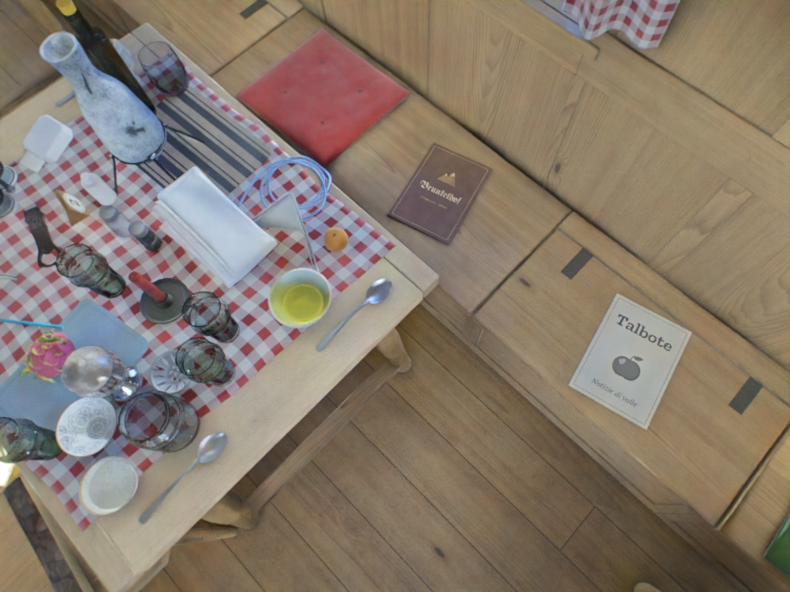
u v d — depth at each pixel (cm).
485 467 168.1
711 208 112.6
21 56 230.8
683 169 111.4
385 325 105.6
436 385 177.5
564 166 138.6
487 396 175.9
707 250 122.9
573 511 163.2
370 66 163.0
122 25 209.4
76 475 96.9
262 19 174.3
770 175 97.3
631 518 162.2
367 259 110.5
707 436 125.8
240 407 100.5
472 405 175.0
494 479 166.9
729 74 90.3
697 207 115.9
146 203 116.4
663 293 138.4
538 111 131.0
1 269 111.6
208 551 161.5
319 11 172.4
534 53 118.6
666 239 130.2
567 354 133.4
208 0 177.7
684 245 126.4
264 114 157.9
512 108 137.3
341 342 104.5
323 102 157.9
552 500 164.4
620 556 158.7
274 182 117.5
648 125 109.9
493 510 163.7
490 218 147.2
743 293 124.4
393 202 149.6
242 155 119.8
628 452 125.5
